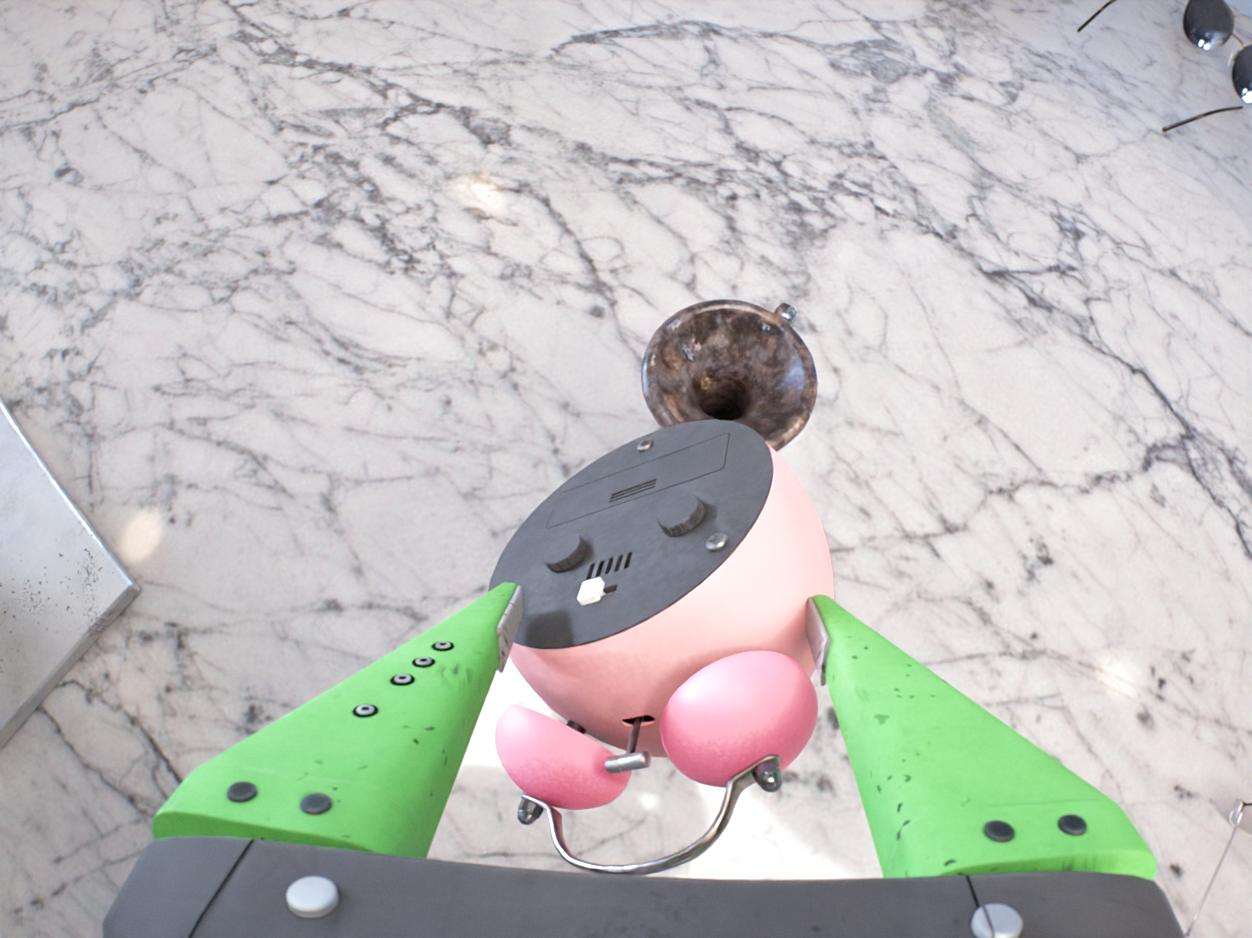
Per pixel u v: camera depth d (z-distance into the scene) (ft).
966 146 1.668
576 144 1.634
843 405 1.416
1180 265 1.571
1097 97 1.768
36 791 1.132
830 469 1.371
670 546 0.627
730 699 0.537
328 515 1.327
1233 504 1.355
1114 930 0.247
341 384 1.419
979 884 0.277
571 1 1.821
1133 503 1.354
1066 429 1.408
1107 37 1.877
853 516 1.340
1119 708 1.214
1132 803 1.152
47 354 1.442
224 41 1.785
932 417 1.411
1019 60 1.801
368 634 1.255
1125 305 1.520
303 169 1.610
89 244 1.545
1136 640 1.258
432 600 1.278
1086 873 0.278
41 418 1.389
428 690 0.462
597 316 1.476
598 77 1.714
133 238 1.548
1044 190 1.630
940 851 0.325
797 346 0.890
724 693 0.539
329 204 1.573
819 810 1.163
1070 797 0.347
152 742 1.176
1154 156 1.700
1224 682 1.225
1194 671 1.234
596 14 1.802
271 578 1.285
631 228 1.552
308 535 1.314
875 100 1.711
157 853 0.294
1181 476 1.376
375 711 0.432
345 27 1.789
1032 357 1.464
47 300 1.491
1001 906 0.259
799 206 1.583
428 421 1.393
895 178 1.621
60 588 1.227
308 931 0.253
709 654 0.584
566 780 0.599
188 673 1.221
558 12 1.803
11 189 1.616
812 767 1.187
